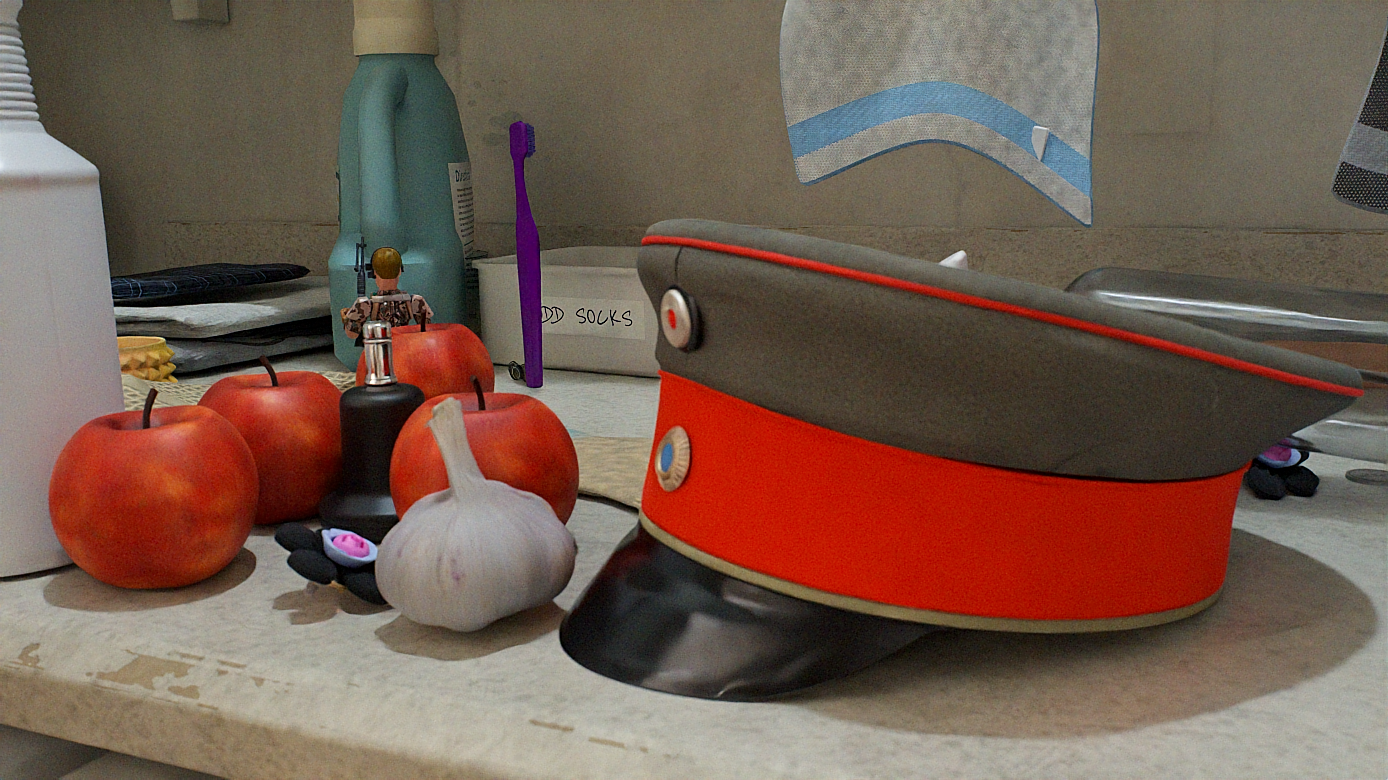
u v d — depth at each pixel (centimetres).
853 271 32.4
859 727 33.1
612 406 74.8
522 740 33.9
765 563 35.6
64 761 45.2
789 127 66.0
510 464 44.4
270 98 118.5
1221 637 38.6
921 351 32.1
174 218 126.2
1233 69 84.9
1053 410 32.8
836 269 32.6
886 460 34.1
